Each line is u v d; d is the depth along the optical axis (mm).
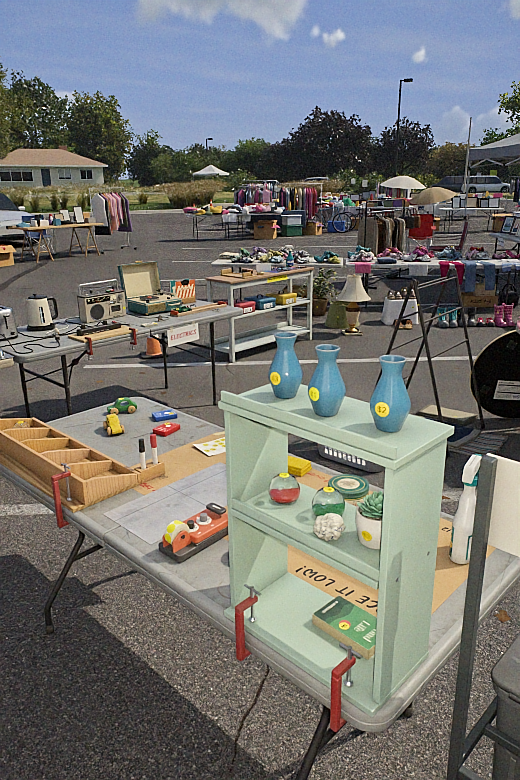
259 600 1400
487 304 8280
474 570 1078
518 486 1006
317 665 1212
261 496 1336
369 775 1802
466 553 1531
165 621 2434
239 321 7659
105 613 2485
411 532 1067
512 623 2404
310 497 1329
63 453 2072
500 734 1294
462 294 8569
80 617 2465
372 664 1213
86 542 2976
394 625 1097
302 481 1982
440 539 1655
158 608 2509
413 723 1969
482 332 6947
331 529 1150
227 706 2039
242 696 2077
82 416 2563
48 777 1811
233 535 1314
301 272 6360
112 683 2139
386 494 988
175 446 2259
